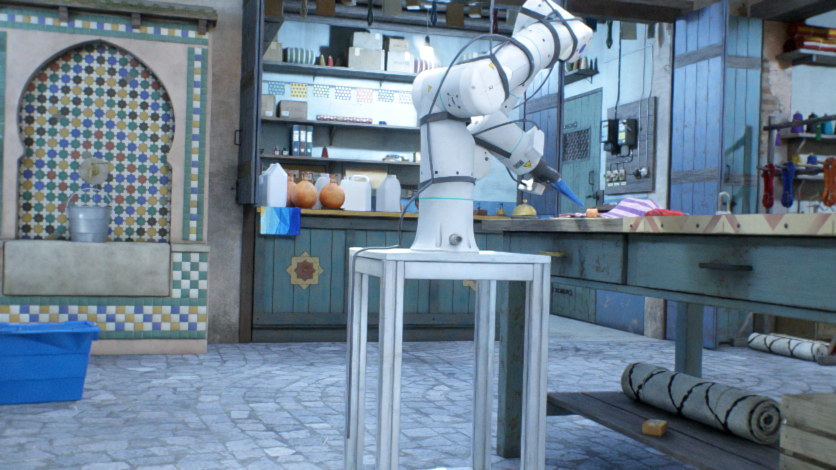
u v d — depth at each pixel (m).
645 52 6.665
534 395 1.880
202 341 4.964
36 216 5.134
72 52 5.180
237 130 5.338
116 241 5.262
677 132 6.236
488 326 2.186
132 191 5.285
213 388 3.923
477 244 5.911
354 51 7.622
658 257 1.983
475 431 2.185
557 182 2.278
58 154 5.166
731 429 2.333
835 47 6.218
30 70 5.021
